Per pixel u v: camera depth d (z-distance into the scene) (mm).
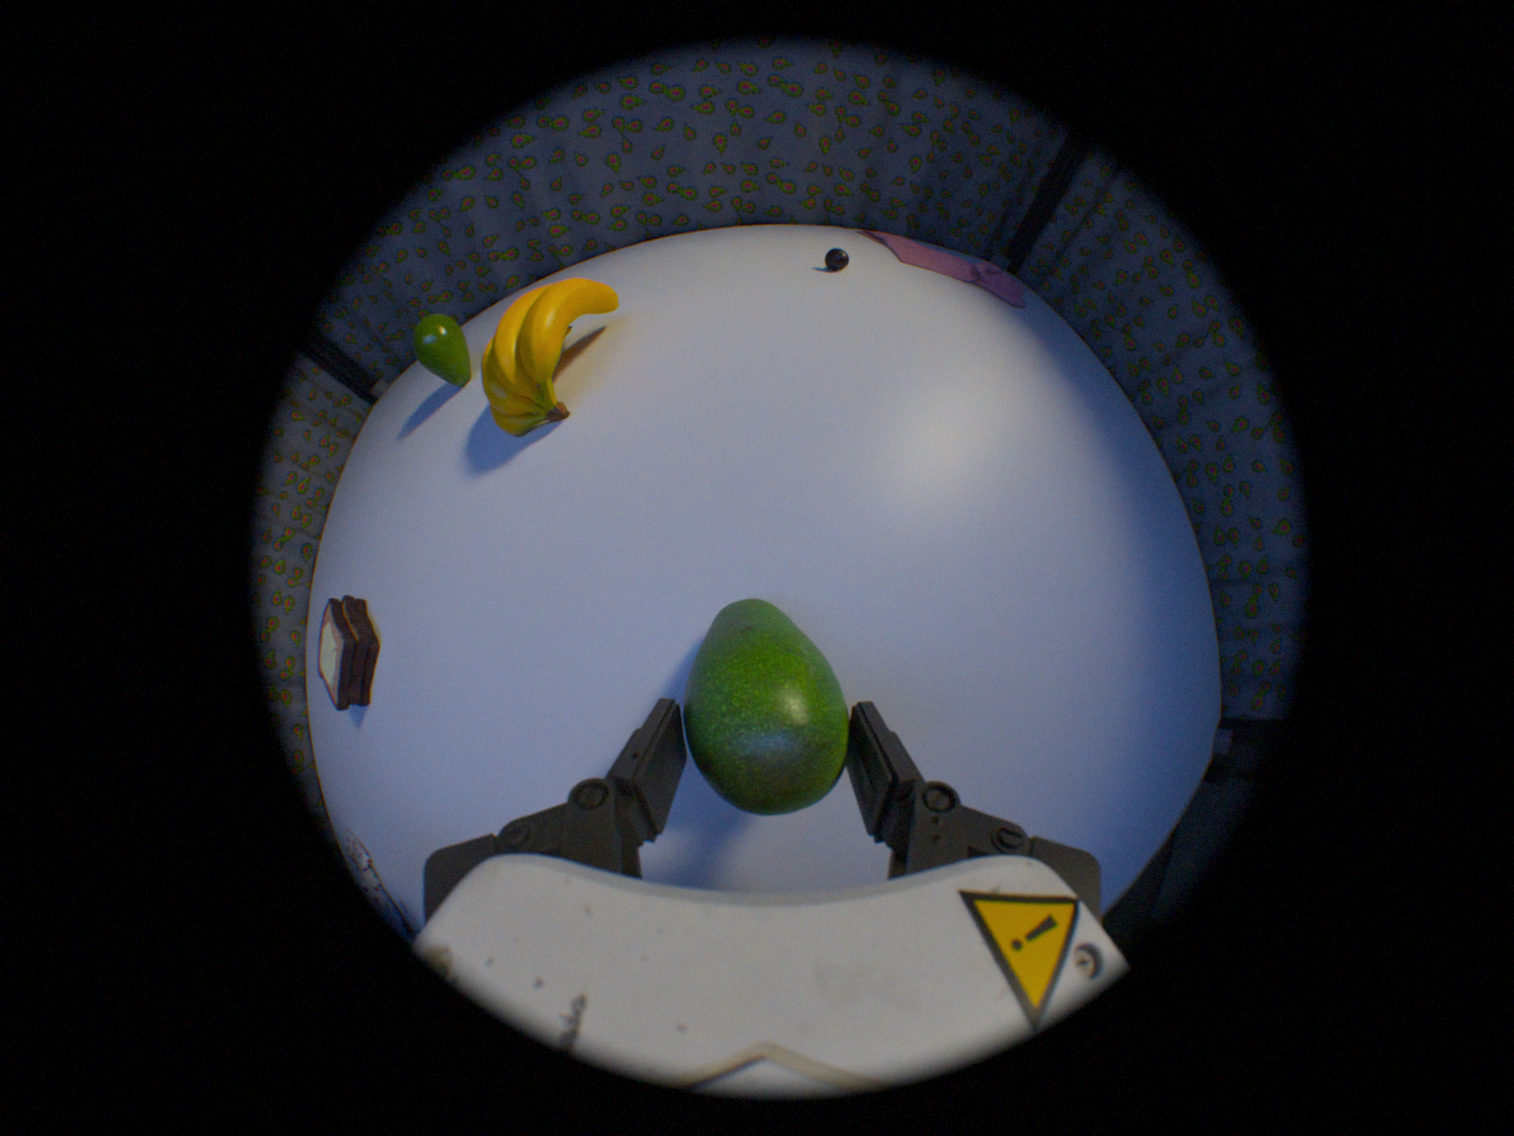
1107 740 131
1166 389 192
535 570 155
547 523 163
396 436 195
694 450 179
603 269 282
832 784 72
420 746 107
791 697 77
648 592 155
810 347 213
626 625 149
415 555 151
